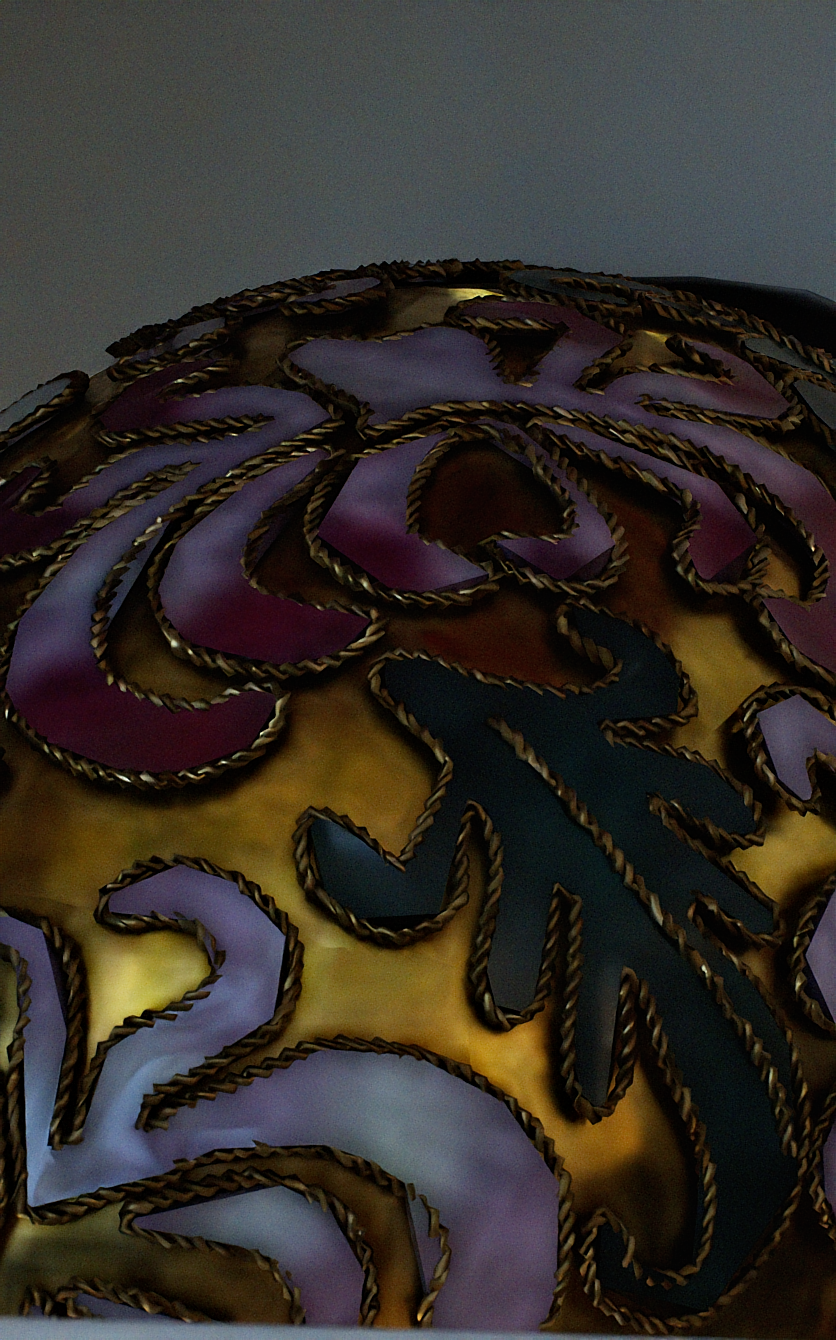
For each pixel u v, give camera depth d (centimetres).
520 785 9.4
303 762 9.4
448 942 9.2
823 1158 9.6
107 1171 8.9
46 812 9.4
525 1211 9.1
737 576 10.1
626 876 9.3
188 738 9.4
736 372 11.0
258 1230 8.9
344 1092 9.0
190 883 9.1
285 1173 9.0
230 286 16.1
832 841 9.9
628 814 9.4
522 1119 9.1
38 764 9.5
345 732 9.4
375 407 10.3
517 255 15.7
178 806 9.3
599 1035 9.2
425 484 10.1
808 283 15.3
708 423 10.6
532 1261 9.1
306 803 9.3
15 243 16.4
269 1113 8.9
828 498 10.6
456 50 15.6
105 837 9.3
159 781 9.3
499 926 9.2
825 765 9.9
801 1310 9.7
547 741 9.5
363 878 9.1
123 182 16.2
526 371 10.6
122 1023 9.0
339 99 15.8
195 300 16.2
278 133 15.9
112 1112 9.0
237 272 16.1
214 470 10.1
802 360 11.6
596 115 15.4
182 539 9.8
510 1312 9.1
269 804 9.3
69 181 16.3
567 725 9.5
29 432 11.0
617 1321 9.3
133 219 16.2
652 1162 9.3
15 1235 9.0
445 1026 9.1
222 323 11.1
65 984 9.1
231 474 10.1
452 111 15.6
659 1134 9.3
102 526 10.0
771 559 10.3
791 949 9.7
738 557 10.2
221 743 9.3
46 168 16.3
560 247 15.6
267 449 10.1
